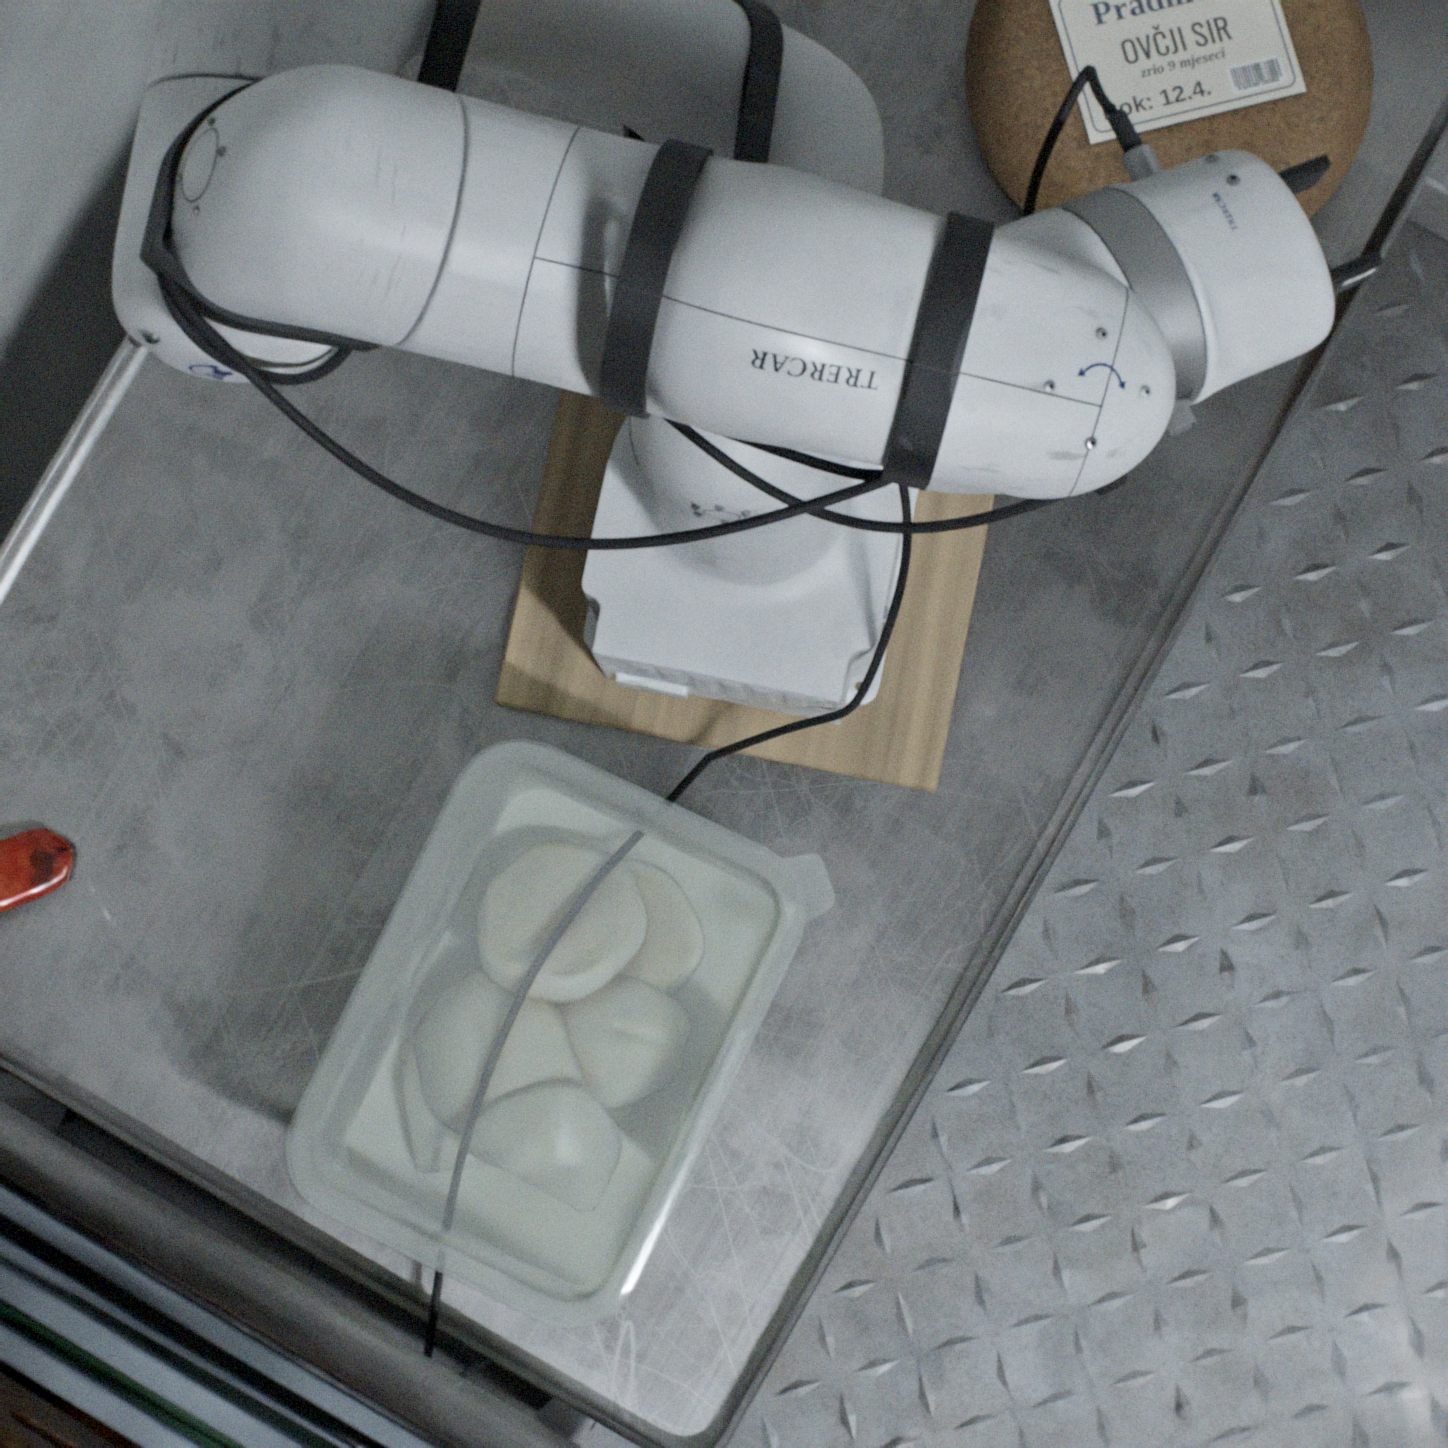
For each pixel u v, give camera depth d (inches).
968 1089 84.61
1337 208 53.61
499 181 35.26
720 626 49.73
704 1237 51.71
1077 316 36.02
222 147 34.98
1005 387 35.79
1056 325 35.90
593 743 52.90
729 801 52.67
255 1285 47.56
